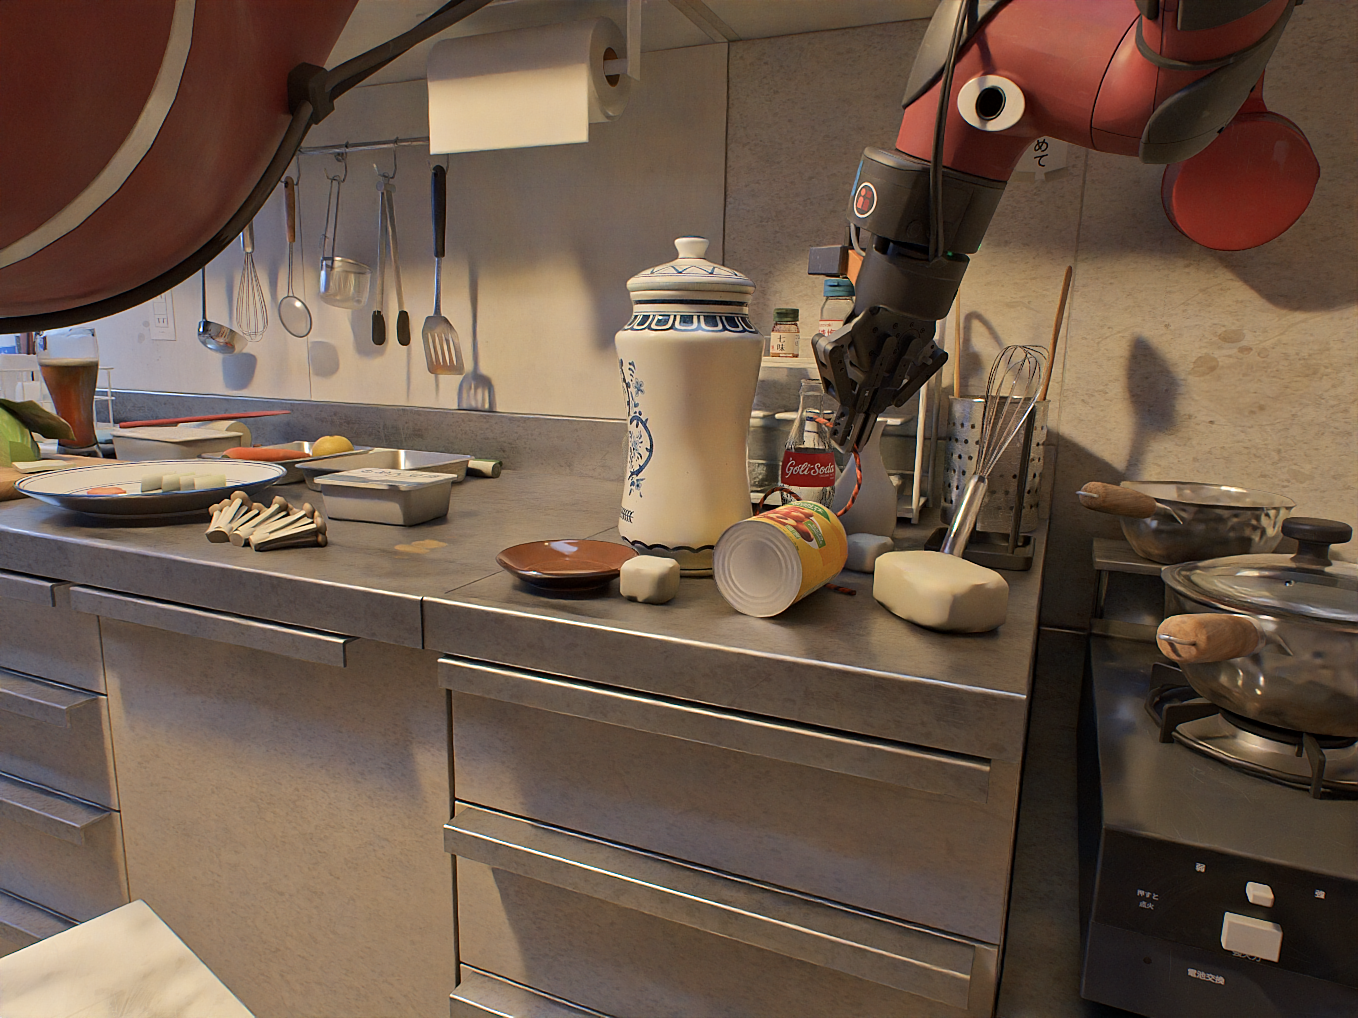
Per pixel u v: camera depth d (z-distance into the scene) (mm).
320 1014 877
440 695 742
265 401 1586
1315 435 977
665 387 747
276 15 247
